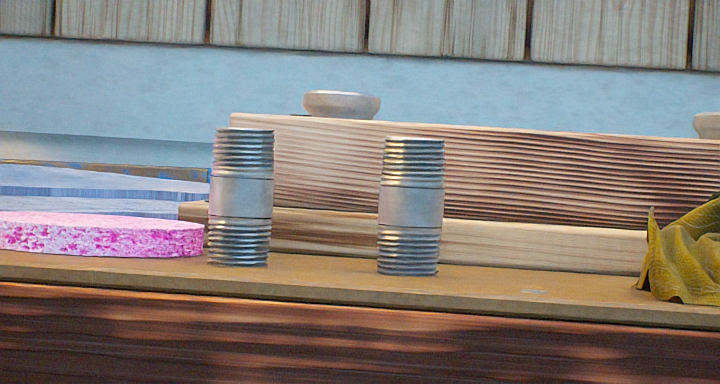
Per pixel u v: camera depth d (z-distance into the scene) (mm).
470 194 776
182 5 1262
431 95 1259
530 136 772
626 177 767
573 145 770
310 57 1270
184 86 1283
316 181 785
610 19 1222
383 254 697
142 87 1287
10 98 1300
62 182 937
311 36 1249
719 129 789
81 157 1294
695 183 763
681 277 648
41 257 685
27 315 657
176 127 1284
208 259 700
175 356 649
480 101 1255
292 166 787
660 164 765
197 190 944
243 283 649
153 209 877
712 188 762
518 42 1230
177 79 1283
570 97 1246
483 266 766
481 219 777
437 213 697
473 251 765
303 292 646
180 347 649
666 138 765
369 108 815
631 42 1220
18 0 1277
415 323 638
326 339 642
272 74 1274
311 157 785
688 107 1235
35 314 656
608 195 768
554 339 631
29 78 1298
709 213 685
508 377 634
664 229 667
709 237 666
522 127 1251
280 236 776
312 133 785
